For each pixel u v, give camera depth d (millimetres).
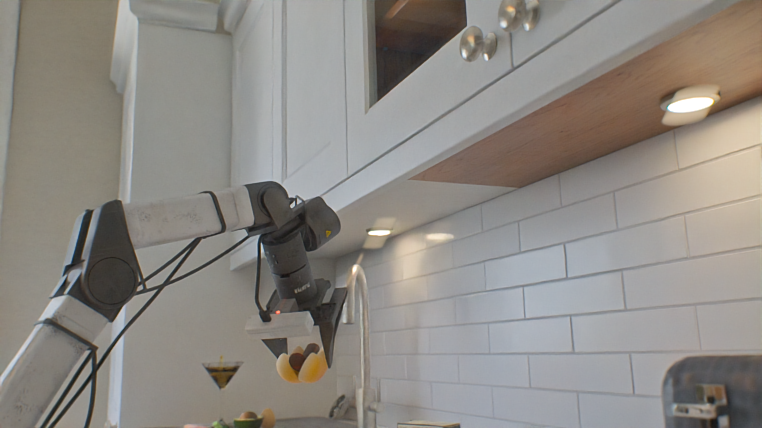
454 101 863
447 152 896
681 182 957
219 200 929
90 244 795
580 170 1155
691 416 531
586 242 1130
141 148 2078
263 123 1837
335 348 2184
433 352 1590
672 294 960
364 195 1136
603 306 1085
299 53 1556
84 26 2769
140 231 845
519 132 973
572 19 659
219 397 2017
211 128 2175
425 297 1643
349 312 1575
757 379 517
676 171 968
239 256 1995
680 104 849
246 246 1918
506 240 1344
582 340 1126
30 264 2516
